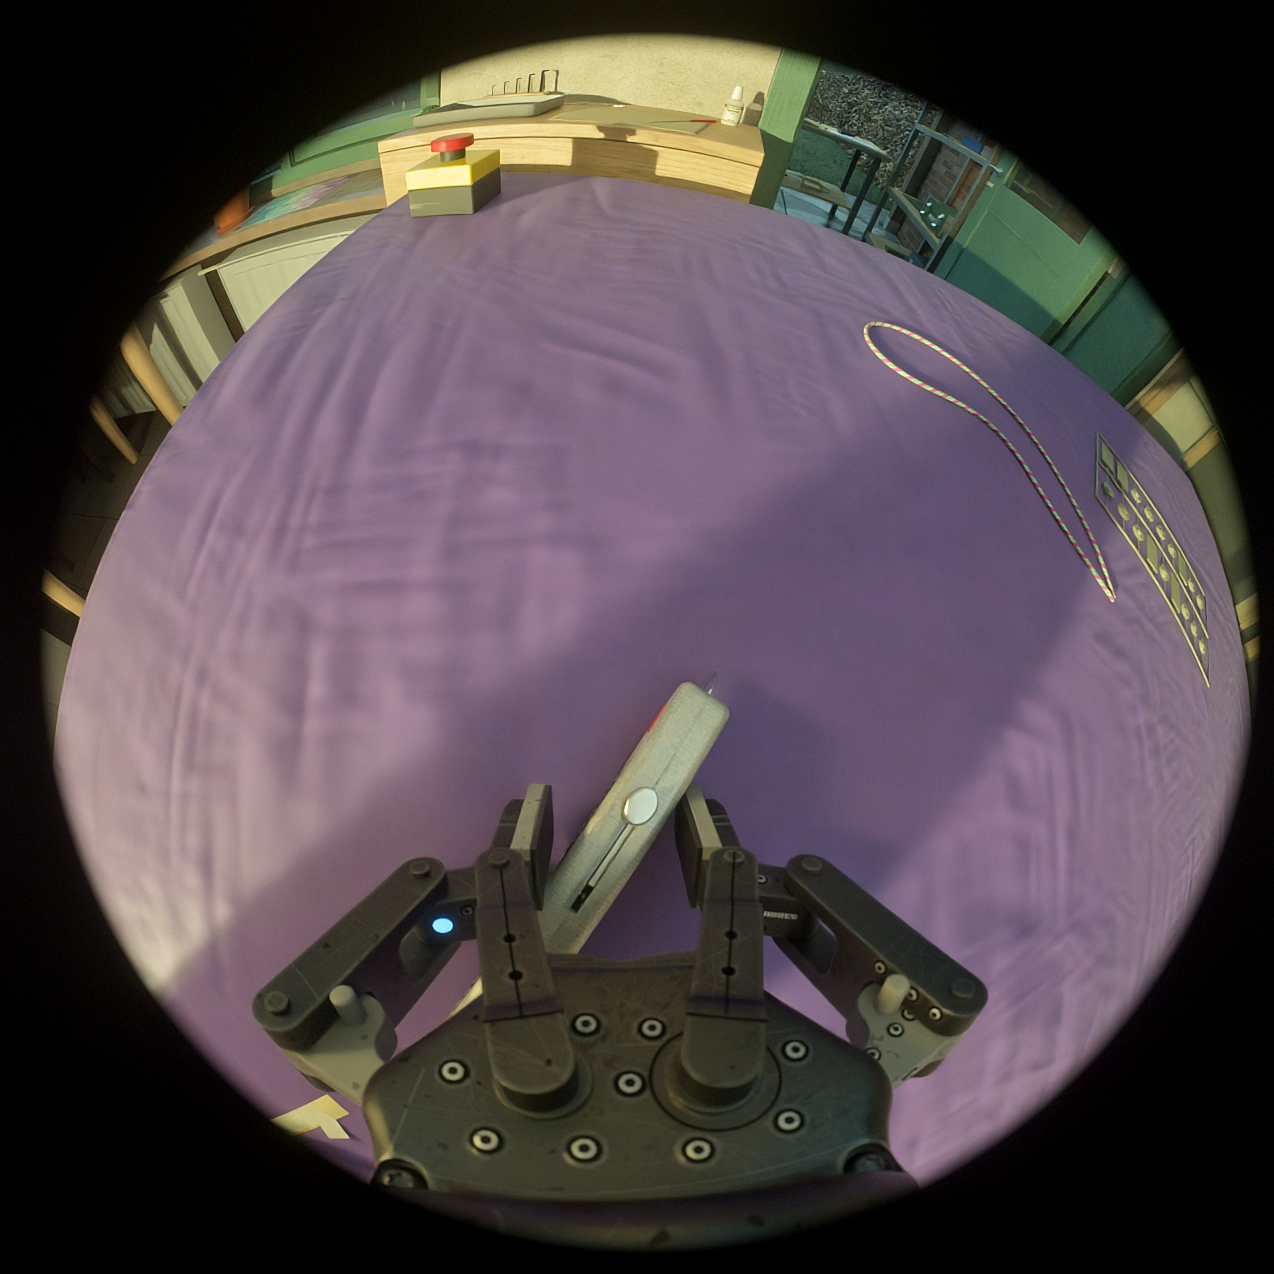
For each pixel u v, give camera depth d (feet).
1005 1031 0.459
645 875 0.504
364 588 0.566
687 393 0.759
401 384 0.692
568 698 0.560
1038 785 0.611
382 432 0.652
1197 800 0.675
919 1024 0.196
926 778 0.588
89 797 0.365
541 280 0.842
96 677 0.432
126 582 0.495
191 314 2.181
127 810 0.388
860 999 0.226
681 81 1.263
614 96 1.391
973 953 0.506
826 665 0.622
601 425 0.707
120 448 3.019
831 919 0.282
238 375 0.668
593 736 0.549
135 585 0.498
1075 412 1.109
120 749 0.414
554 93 1.355
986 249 3.457
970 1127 0.382
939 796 0.582
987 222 3.287
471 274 0.831
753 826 0.538
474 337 0.751
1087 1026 0.452
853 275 1.077
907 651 0.650
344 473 0.619
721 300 0.891
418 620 0.563
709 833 0.391
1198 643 0.881
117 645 0.460
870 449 0.785
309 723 0.498
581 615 0.596
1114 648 0.752
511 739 0.534
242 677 0.498
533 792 0.448
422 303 0.779
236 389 0.654
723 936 0.248
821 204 8.061
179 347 2.486
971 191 3.429
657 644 0.598
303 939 0.407
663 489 0.679
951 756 0.605
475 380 0.711
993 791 0.596
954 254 4.138
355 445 0.638
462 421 0.677
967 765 0.604
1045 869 0.563
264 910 0.407
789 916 0.325
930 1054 0.174
